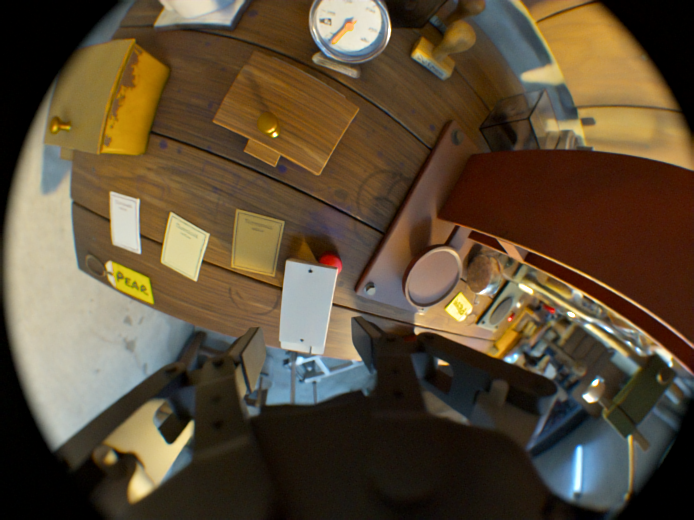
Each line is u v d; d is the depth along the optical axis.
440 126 0.165
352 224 0.196
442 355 0.060
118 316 0.315
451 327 0.355
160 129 0.091
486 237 0.177
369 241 0.211
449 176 0.185
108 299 0.267
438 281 0.211
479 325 0.376
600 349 0.614
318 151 0.129
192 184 0.129
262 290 0.202
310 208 0.176
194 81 0.082
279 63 0.086
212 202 0.144
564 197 0.078
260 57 0.079
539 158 0.098
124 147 0.066
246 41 0.079
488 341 0.476
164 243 0.140
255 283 0.196
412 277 0.196
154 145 0.095
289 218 0.174
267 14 0.067
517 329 0.510
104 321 0.248
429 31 0.103
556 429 1.521
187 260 0.158
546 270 0.110
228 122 0.098
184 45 0.055
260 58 0.079
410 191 0.189
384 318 0.281
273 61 0.084
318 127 0.120
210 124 0.110
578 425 1.217
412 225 0.203
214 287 0.183
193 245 0.154
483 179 0.152
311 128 0.119
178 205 0.132
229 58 0.083
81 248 0.087
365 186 0.180
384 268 0.220
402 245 0.212
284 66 0.088
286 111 0.107
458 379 0.053
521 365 1.125
